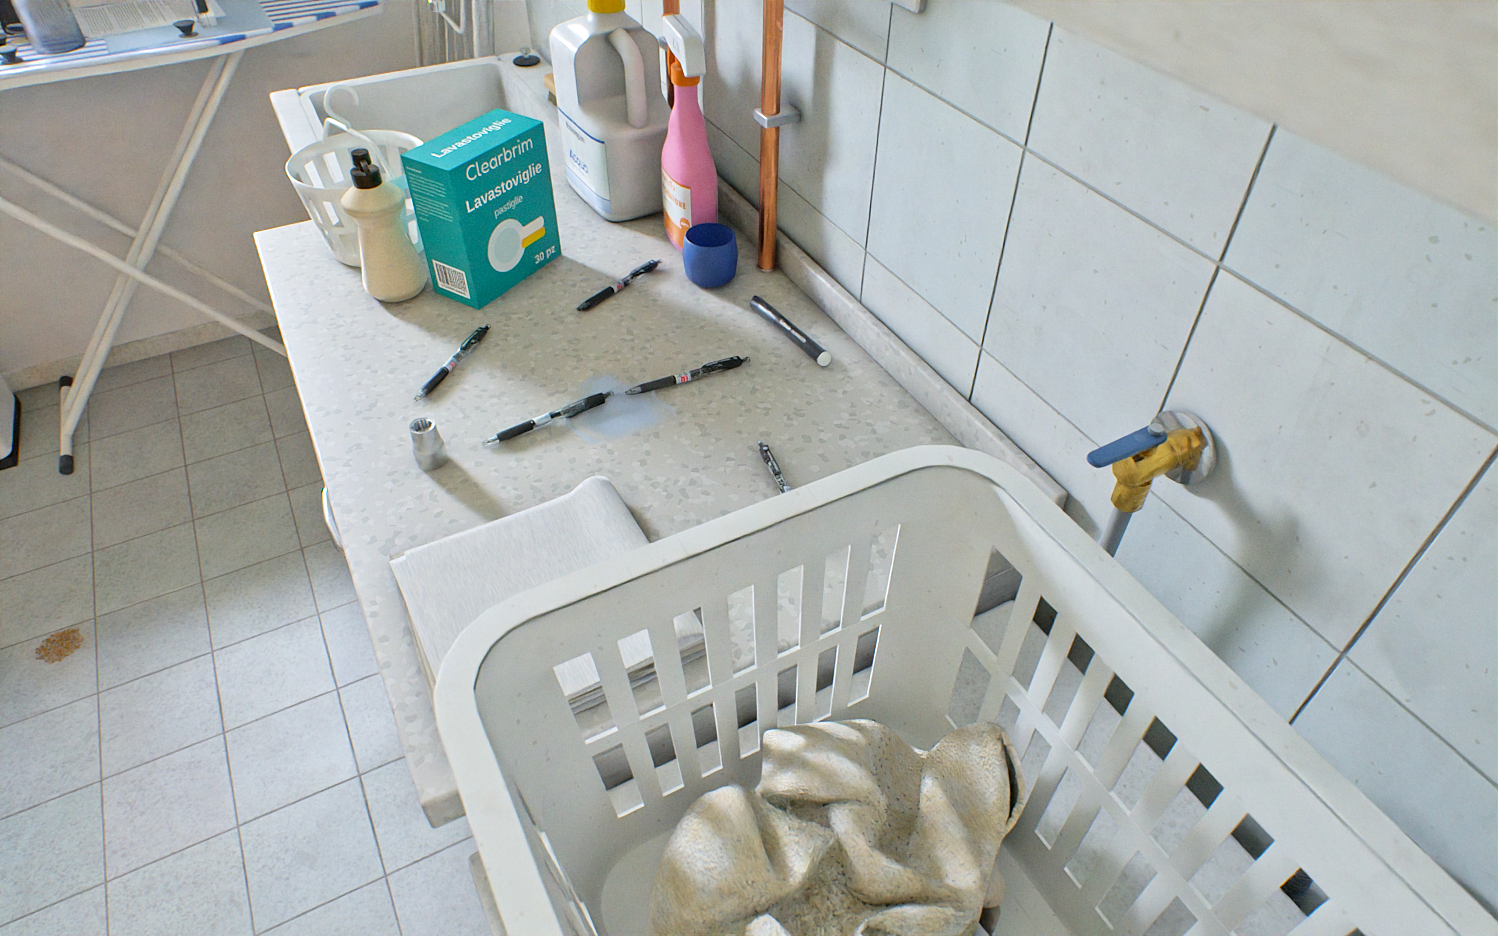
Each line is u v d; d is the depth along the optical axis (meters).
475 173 1.001
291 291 1.109
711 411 0.963
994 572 0.855
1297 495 0.626
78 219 2.198
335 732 1.676
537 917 0.392
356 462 0.895
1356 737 0.645
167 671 1.760
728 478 0.891
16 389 2.353
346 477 0.880
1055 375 0.805
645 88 1.203
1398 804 0.631
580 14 1.564
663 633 0.568
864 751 0.629
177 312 2.444
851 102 0.943
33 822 1.538
